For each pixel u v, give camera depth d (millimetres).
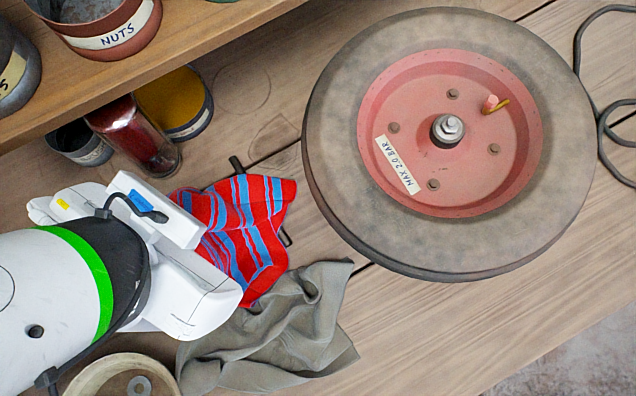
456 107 635
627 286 644
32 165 720
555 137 580
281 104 730
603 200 674
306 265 666
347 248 670
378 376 627
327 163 581
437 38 621
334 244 672
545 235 555
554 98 592
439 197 606
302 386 627
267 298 640
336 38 755
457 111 633
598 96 713
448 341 634
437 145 603
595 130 589
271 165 706
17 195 709
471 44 619
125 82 476
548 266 654
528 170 584
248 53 754
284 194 673
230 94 737
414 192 608
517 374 1421
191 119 674
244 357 636
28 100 473
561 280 649
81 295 341
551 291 646
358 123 605
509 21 629
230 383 626
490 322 638
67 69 480
